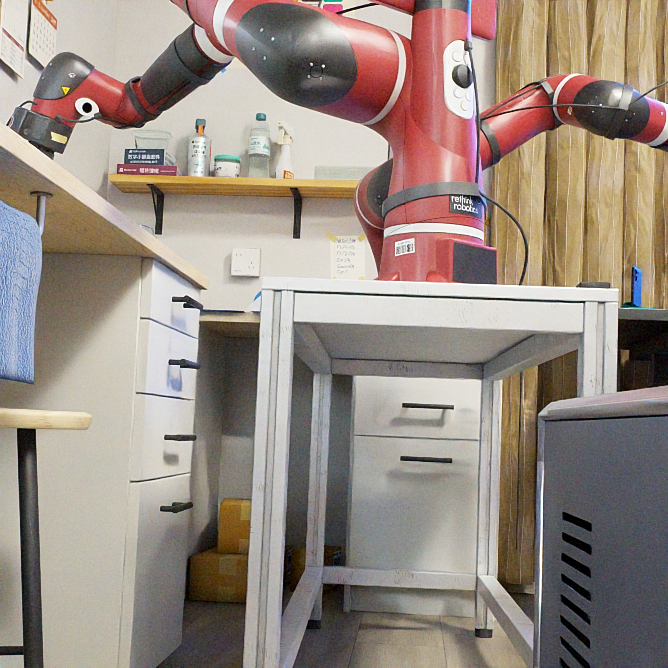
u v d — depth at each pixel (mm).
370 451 2781
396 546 2755
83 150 3205
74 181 1327
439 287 1334
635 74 3287
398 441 2778
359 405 2793
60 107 2017
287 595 2999
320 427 2554
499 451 2757
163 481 1915
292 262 3395
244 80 3458
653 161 3245
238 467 3350
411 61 1520
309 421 3346
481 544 2510
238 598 2832
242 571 2837
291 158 3425
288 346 1334
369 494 2771
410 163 1479
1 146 1098
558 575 777
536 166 3272
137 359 1774
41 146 2034
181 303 2008
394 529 2759
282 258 3398
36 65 2800
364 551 2759
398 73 1507
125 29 3502
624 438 606
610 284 3069
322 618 2660
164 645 1973
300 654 2228
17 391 1774
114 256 1782
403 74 1513
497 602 2113
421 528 2754
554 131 3300
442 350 2203
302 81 1440
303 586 2203
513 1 3350
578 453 725
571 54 3296
